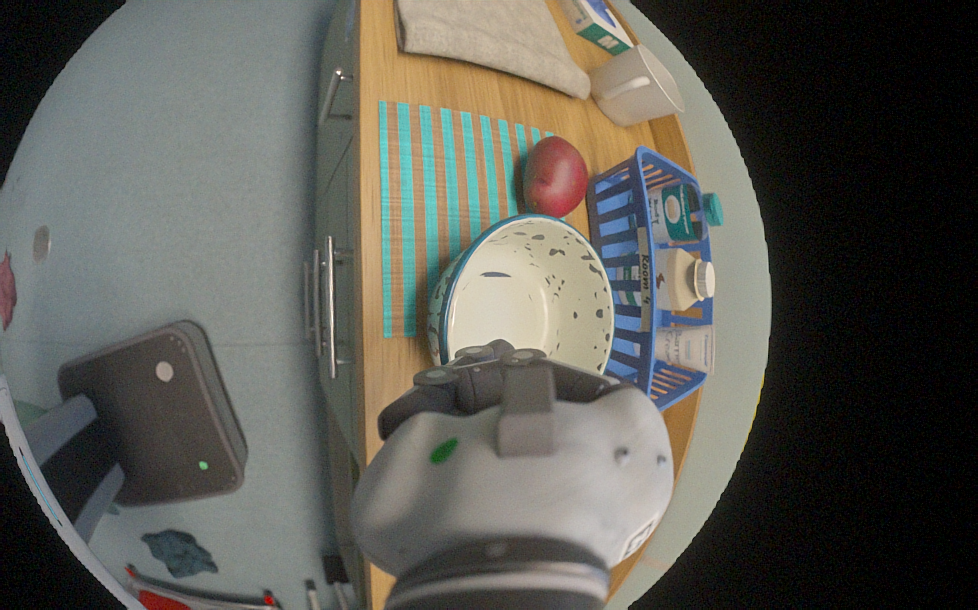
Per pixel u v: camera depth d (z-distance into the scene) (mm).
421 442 116
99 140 993
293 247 1198
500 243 350
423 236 344
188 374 888
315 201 1105
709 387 369
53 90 808
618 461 80
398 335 342
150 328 1092
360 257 337
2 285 817
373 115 332
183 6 1009
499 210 362
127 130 1026
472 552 63
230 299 1156
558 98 385
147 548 1062
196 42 1060
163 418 871
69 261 993
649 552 379
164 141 1072
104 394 823
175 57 1045
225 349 1156
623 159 414
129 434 842
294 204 1193
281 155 1176
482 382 164
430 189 345
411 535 86
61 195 960
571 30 400
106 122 993
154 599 857
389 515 97
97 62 914
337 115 551
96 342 1036
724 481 231
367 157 332
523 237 332
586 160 394
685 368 418
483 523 72
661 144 423
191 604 968
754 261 250
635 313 320
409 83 339
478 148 355
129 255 1064
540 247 340
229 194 1142
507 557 57
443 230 349
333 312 469
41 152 883
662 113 313
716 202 248
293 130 1180
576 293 343
